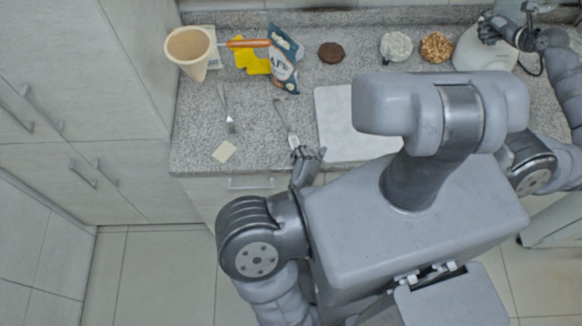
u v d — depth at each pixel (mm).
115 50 823
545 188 665
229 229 558
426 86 380
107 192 1494
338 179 557
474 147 378
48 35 778
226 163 1129
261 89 1245
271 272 581
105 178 1301
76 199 1549
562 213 1532
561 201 1536
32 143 1155
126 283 1835
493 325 499
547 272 1839
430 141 369
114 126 1084
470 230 519
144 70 964
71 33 776
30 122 1049
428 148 376
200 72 920
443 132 368
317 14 1310
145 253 1898
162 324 1753
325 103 1206
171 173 1127
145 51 974
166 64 1143
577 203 1448
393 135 392
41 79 897
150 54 1009
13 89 927
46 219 1540
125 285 1831
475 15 1329
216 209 1458
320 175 1216
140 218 1768
